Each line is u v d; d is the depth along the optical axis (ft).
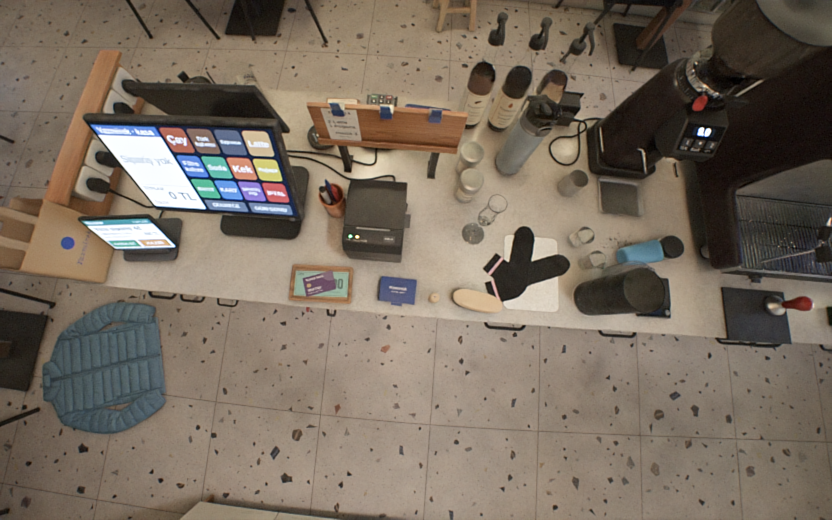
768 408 5.188
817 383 5.280
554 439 5.093
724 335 2.591
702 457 5.018
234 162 1.784
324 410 5.181
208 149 1.715
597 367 5.349
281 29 6.904
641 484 4.932
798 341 2.580
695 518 4.810
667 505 4.858
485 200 2.844
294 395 5.228
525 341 5.445
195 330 5.443
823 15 1.394
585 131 3.015
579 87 6.609
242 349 5.382
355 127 2.238
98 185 2.467
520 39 6.880
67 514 4.756
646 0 5.355
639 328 2.603
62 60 6.743
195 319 5.485
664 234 2.790
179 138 1.661
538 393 5.256
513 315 2.624
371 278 2.685
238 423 5.117
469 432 5.119
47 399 5.053
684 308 2.642
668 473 4.966
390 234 2.317
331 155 2.911
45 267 2.143
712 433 5.102
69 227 2.298
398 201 2.363
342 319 5.510
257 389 5.241
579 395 5.248
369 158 2.927
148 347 5.280
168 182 1.953
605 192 2.864
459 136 2.245
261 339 5.423
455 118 2.049
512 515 4.838
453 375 5.319
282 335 5.442
